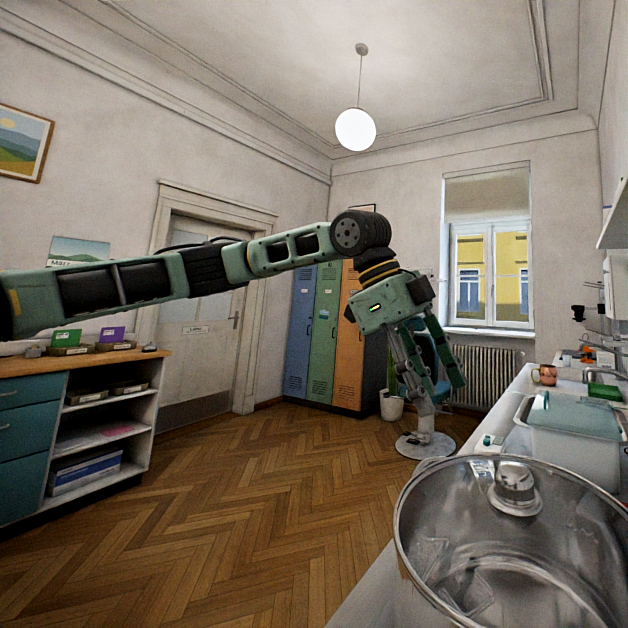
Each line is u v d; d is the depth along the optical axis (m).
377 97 3.092
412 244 3.953
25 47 2.109
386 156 4.290
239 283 0.540
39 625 1.216
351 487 2.144
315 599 1.351
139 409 2.261
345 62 2.638
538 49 2.445
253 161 3.603
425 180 4.028
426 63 2.624
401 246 4.017
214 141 3.214
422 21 2.225
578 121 3.291
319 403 3.573
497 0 2.053
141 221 2.638
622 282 1.387
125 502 1.930
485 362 3.384
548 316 3.141
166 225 2.786
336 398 3.439
